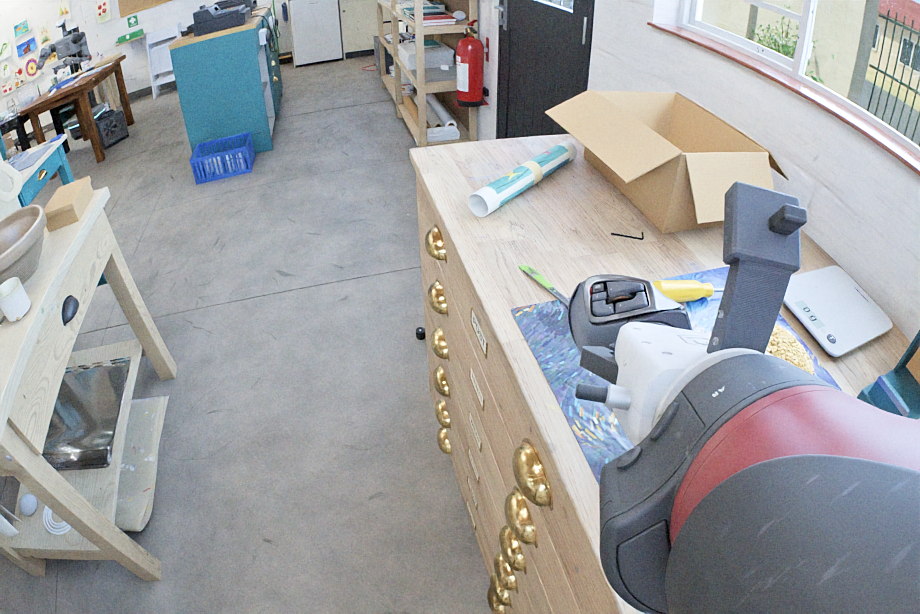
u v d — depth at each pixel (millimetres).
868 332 569
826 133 698
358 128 3443
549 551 571
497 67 2352
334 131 3422
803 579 58
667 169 723
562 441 493
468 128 3031
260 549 1226
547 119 1957
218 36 2575
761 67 827
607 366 278
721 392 149
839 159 684
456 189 879
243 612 1073
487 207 827
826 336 567
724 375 159
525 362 575
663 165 731
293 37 4783
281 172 2945
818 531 63
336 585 1163
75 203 1051
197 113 2871
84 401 1343
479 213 813
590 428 502
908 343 569
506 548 727
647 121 964
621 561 144
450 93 3282
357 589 1157
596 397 226
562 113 873
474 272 700
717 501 98
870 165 613
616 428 501
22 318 780
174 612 1036
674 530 127
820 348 574
